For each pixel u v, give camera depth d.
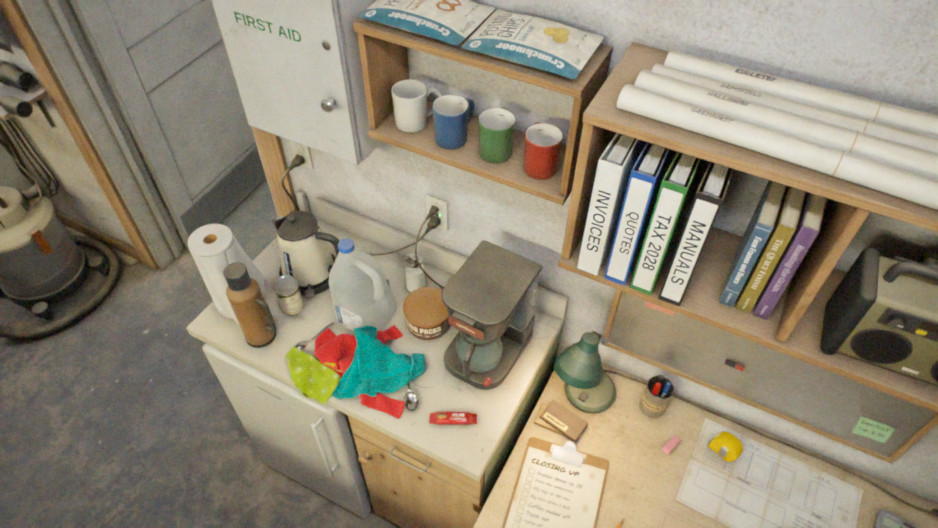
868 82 1.118
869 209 0.990
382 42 1.438
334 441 1.950
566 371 1.613
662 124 1.097
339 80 1.505
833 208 1.212
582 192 1.265
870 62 1.096
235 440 2.651
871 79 1.113
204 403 2.758
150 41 2.662
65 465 2.575
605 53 1.277
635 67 1.208
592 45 1.250
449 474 1.763
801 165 1.020
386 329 1.917
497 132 1.402
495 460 1.768
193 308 3.083
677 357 1.828
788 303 1.284
